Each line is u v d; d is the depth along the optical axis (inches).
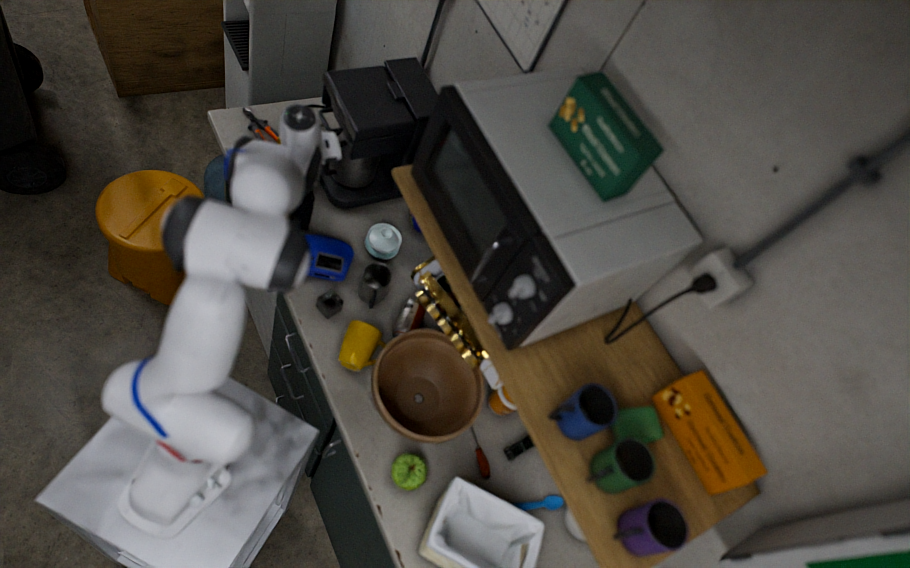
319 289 65.05
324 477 75.57
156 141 110.55
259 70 92.10
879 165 34.70
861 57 34.94
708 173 44.97
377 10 81.45
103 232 83.43
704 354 49.79
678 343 51.83
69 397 86.05
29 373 86.12
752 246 43.54
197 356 35.76
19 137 89.02
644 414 47.33
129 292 95.65
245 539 50.73
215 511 51.08
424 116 62.60
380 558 62.15
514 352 48.04
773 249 42.26
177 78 114.79
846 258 38.39
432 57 72.91
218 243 35.36
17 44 101.23
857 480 41.85
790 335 42.94
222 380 38.52
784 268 41.96
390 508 56.21
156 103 114.60
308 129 49.27
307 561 84.68
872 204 36.37
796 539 41.99
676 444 48.37
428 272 63.63
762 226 42.49
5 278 91.41
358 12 86.36
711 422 45.07
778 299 42.96
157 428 39.50
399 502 56.71
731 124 42.44
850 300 38.88
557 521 60.39
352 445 57.98
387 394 59.87
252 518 51.62
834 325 40.16
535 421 45.61
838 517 42.15
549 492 61.61
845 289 38.95
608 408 44.79
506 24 59.39
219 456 40.17
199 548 49.49
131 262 87.49
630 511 42.86
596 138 42.59
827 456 43.17
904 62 33.37
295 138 49.19
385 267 64.76
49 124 105.90
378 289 63.11
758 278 43.82
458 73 69.12
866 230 37.02
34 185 96.68
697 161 45.49
